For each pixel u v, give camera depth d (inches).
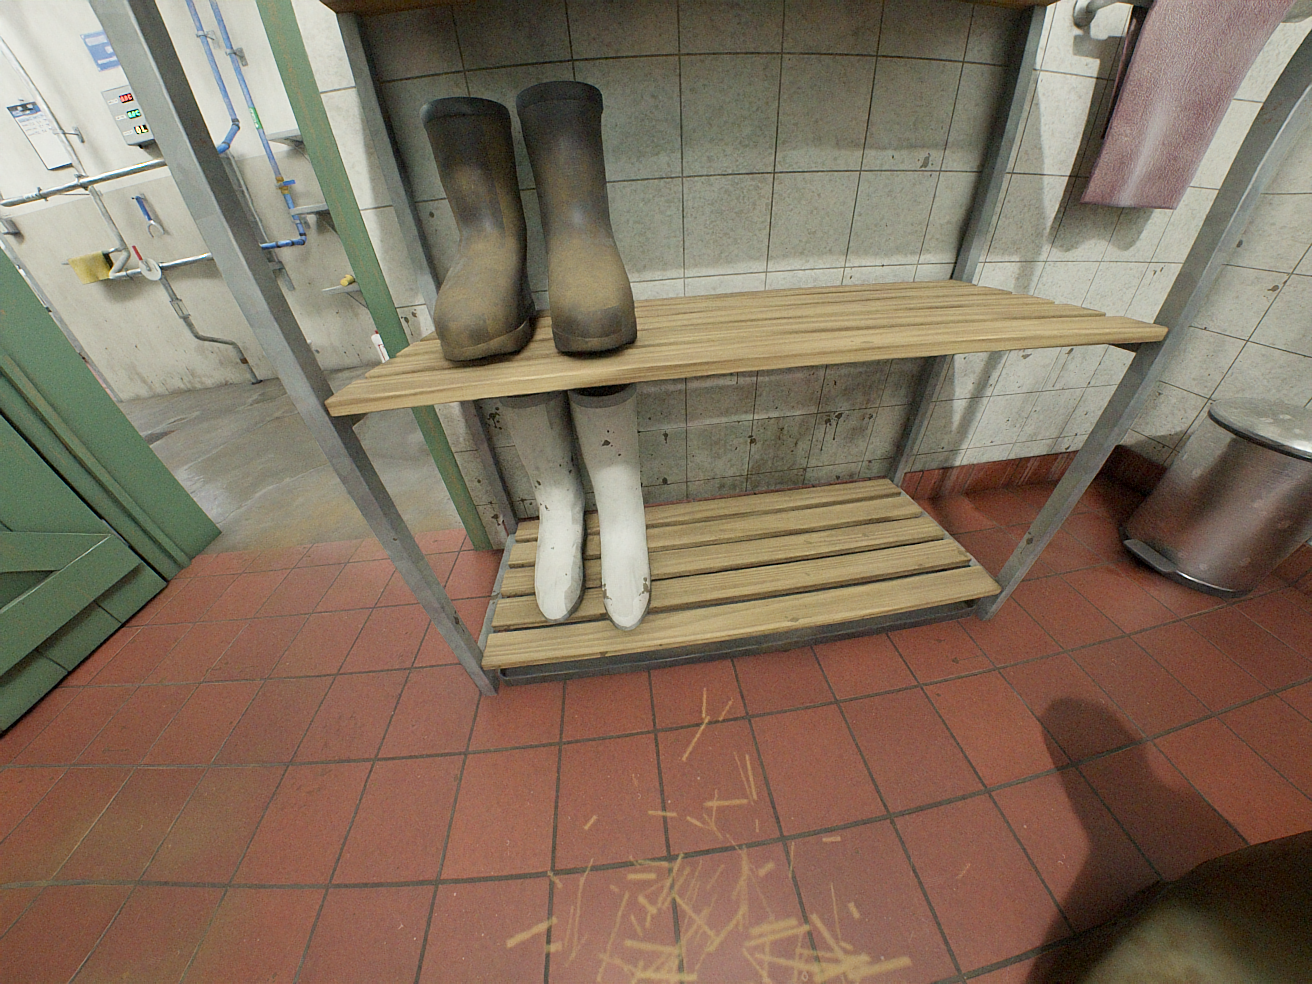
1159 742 18.89
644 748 22.15
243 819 19.23
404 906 16.43
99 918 15.16
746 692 24.49
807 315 18.95
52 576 25.83
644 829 18.85
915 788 19.18
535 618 26.07
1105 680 22.31
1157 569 27.22
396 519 16.82
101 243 76.13
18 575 24.16
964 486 38.87
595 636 24.64
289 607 32.51
